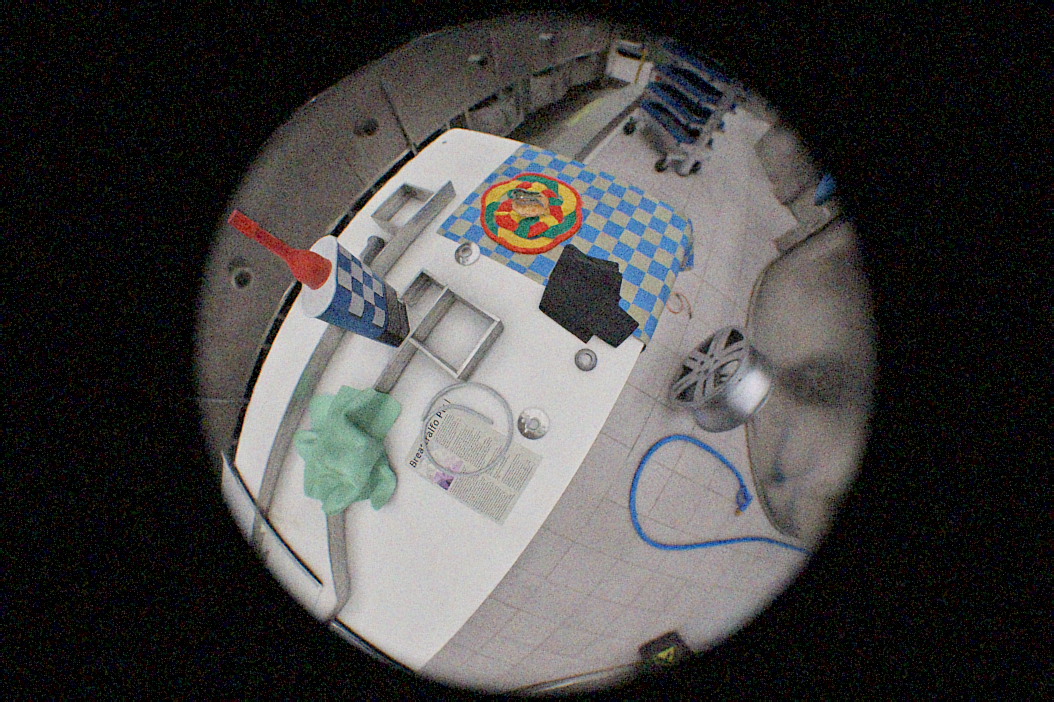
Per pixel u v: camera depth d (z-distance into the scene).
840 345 0.560
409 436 0.312
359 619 0.233
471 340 0.339
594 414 0.321
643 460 1.079
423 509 0.292
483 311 0.306
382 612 0.243
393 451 0.307
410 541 0.280
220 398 0.449
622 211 0.387
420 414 0.318
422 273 0.321
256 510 0.228
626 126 1.484
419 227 0.365
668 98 1.024
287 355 0.332
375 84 0.430
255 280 0.487
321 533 0.270
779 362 0.923
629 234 0.377
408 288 0.313
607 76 1.569
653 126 1.461
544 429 0.314
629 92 1.503
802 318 0.799
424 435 0.308
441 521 0.289
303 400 0.302
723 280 1.304
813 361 0.705
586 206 0.387
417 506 0.292
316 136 0.408
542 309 0.343
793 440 0.778
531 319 0.346
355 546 0.271
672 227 0.379
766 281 1.189
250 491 0.271
